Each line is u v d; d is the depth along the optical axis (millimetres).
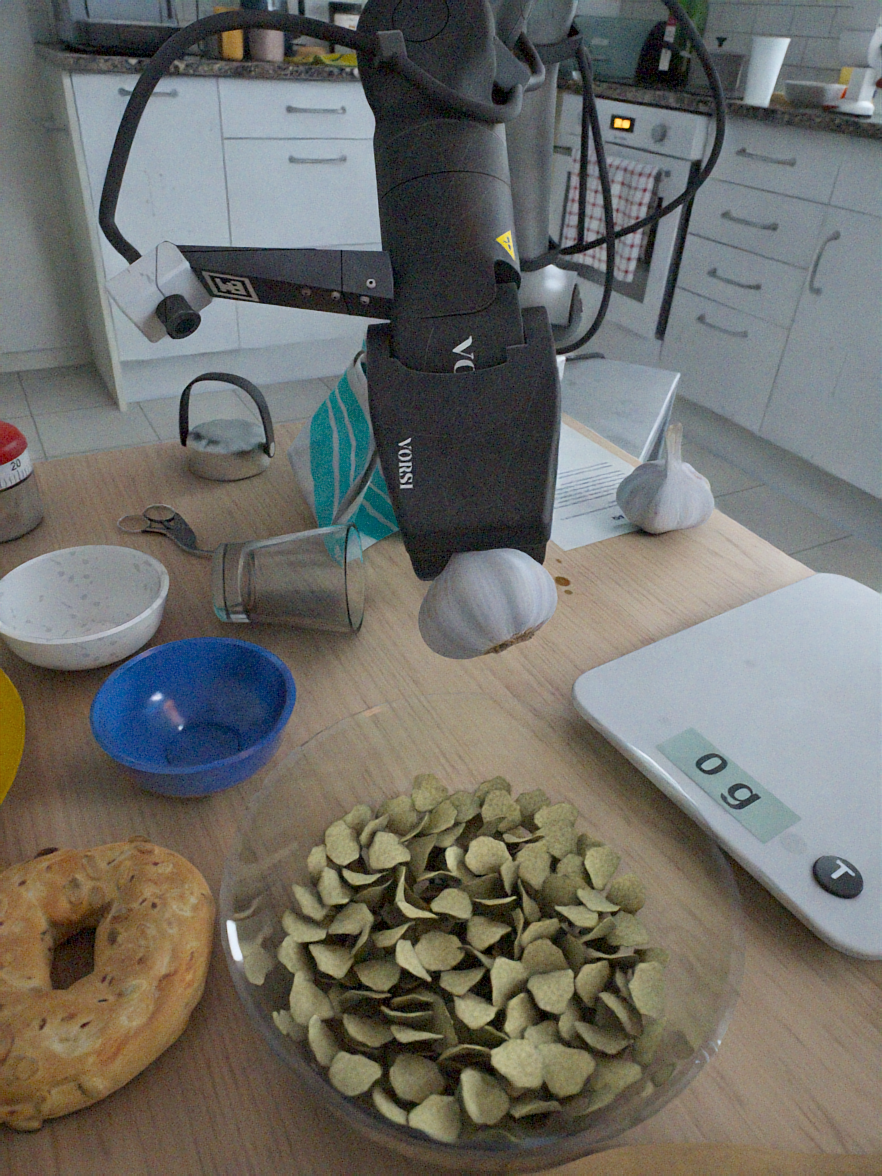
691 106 2108
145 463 588
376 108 377
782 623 442
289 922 269
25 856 314
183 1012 254
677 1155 237
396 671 417
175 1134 240
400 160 368
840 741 369
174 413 2462
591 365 1039
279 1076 255
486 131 371
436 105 364
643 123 2259
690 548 537
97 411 2439
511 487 327
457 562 344
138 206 2183
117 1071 235
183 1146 238
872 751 365
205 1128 242
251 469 577
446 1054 233
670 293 2388
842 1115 256
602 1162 226
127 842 298
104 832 326
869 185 1792
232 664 377
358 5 2449
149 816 333
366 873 300
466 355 350
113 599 434
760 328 2128
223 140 2199
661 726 370
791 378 2081
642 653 413
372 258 353
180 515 526
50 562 422
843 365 1946
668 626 464
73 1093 231
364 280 351
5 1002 242
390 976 256
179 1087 251
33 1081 228
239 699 376
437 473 329
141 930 261
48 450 2212
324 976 262
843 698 394
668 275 2338
